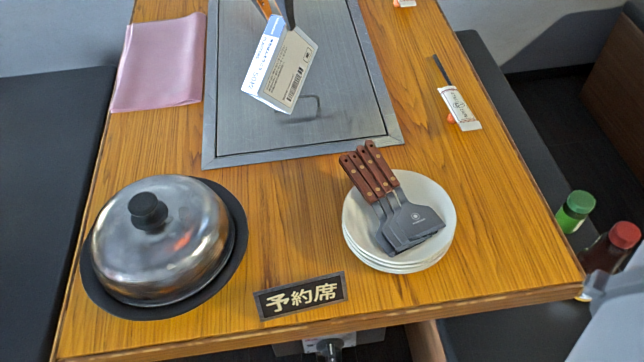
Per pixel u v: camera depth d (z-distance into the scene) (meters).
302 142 0.796
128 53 0.975
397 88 0.879
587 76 1.929
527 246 0.656
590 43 1.810
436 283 0.626
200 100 0.874
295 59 0.526
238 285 0.638
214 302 0.624
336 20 1.024
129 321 0.612
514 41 1.752
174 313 0.588
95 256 0.588
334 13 1.042
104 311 0.623
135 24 1.044
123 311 0.595
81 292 0.642
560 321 0.859
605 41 1.812
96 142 1.220
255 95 0.499
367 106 0.845
